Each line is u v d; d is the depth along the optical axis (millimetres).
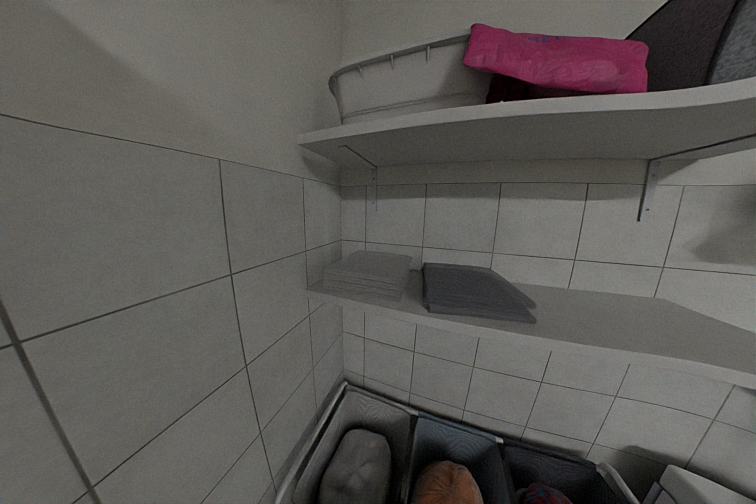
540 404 496
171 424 221
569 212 413
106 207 166
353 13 526
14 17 112
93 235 158
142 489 187
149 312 204
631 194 359
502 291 332
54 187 133
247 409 339
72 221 144
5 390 117
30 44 116
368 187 601
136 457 184
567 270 431
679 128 206
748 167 281
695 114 174
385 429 652
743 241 295
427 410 647
